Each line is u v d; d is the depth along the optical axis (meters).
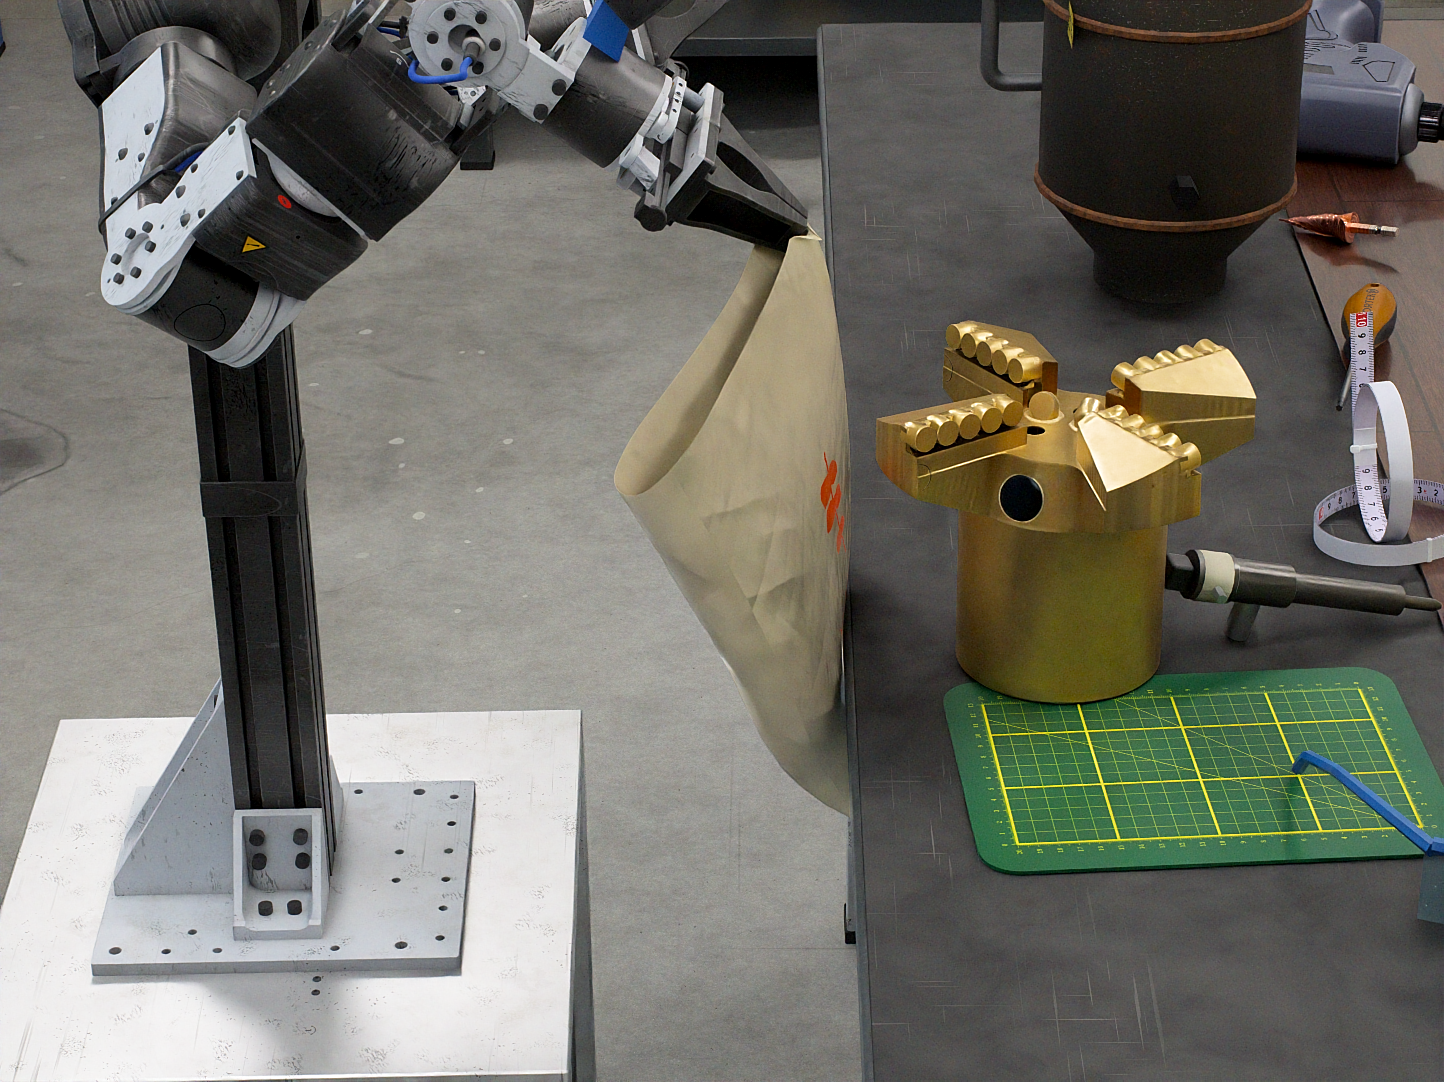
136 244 1.613
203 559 3.628
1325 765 1.536
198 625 3.495
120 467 3.834
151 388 4.027
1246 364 2.017
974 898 1.504
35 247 4.432
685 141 1.557
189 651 3.446
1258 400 1.971
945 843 1.545
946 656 1.702
